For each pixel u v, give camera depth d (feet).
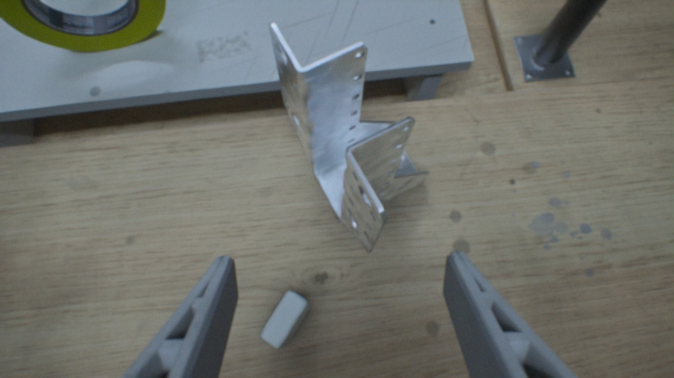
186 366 0.301
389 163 0.788
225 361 0.972
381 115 1.157
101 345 0.975
